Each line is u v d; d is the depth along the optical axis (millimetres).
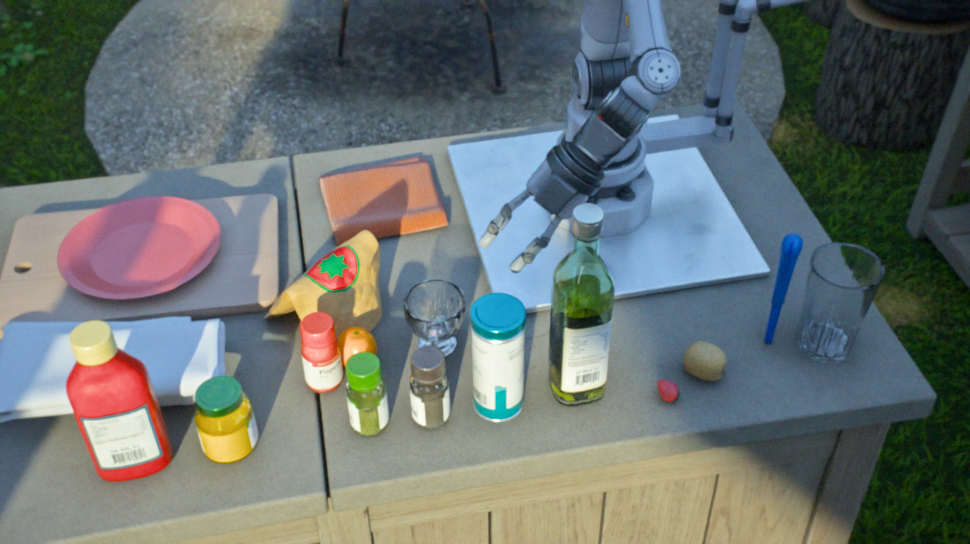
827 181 2937
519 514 1347
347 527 1282
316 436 1240
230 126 3154
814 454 1373
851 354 1321
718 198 1521
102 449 1158
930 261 2702
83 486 1198
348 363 1183
